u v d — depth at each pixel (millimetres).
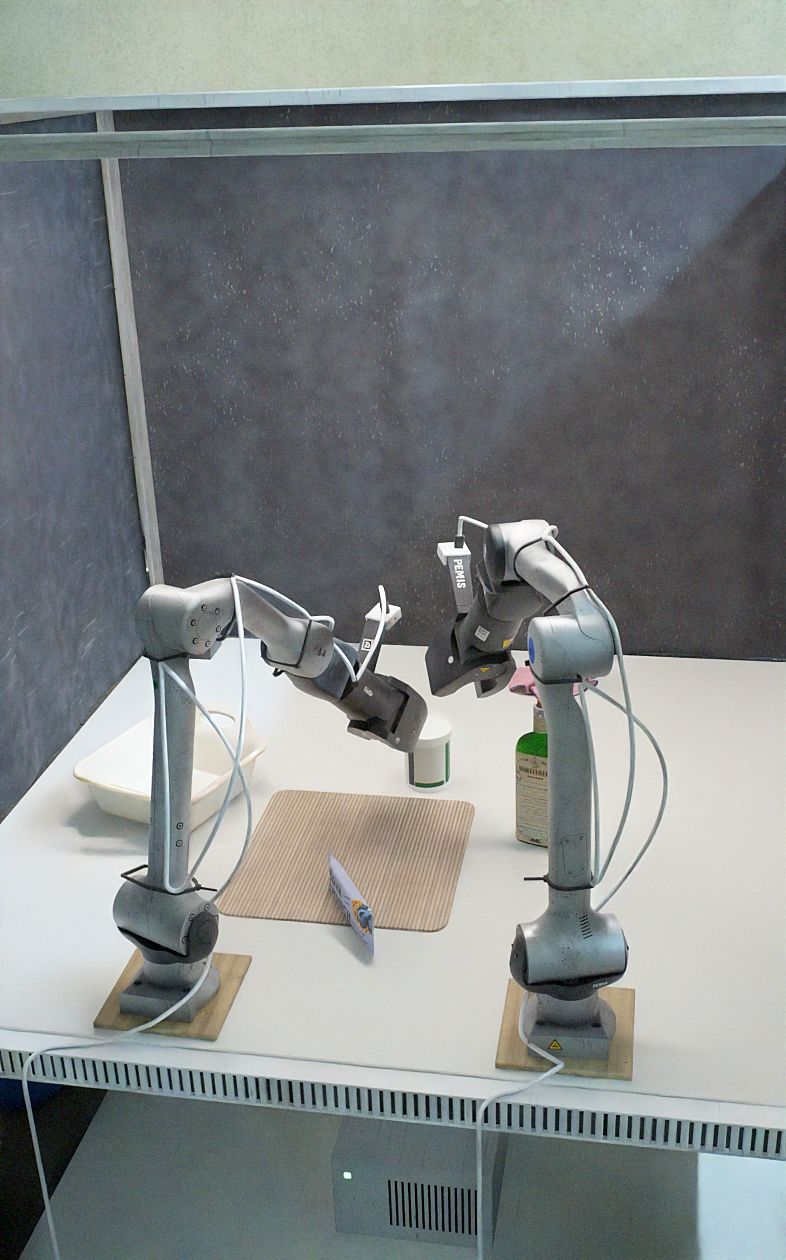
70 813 1960
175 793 1473
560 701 1327
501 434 2289
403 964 1612
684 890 1733
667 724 2155
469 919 1691
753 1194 2101
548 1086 1419
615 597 2372
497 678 1717
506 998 1535
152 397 2379
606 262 2144
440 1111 1428
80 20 2848
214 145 1098
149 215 2247
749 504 2261
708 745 2087
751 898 1712
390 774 2036
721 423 2219
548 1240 2033
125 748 2002
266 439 2372
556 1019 1453
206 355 2328
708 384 2199
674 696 2246
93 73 2888
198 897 1508
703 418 2223
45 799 1999
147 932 1506
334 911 1709
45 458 2058
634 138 1035
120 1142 2247
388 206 2170
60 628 2129
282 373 2316
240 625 1433
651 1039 1476
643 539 2323
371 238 2199
